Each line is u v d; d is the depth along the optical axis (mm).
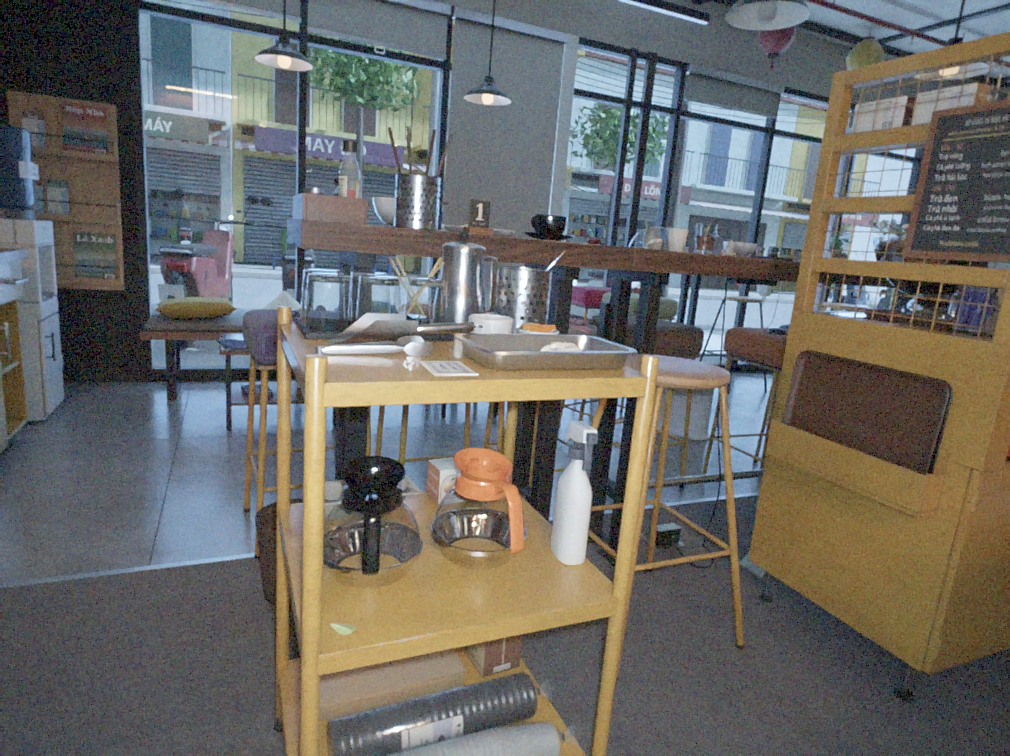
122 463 2588
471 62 4210
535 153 4538
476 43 4196
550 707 1210
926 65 1436
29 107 3348
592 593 982
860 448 1561
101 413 3200
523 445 2047
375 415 3554
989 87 1366
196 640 1543
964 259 1354
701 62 4964
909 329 1478
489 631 887
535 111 4467
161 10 3495
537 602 945
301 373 776
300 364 800
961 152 1360
